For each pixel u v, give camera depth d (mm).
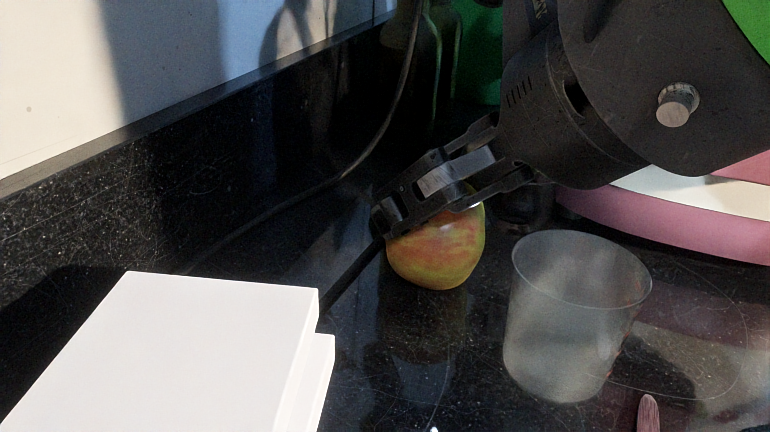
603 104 190
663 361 320
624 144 212
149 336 217
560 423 279
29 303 276
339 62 534
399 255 340
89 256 305
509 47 256
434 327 337
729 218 368
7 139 267
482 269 390
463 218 330
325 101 526
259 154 440
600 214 414
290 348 215
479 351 321
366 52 588
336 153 547
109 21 305
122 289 241
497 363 313
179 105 363
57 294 291
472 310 352
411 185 257
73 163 284
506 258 403
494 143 249
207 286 245
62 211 282
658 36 168
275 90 440
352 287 367
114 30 310
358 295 360
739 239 373
